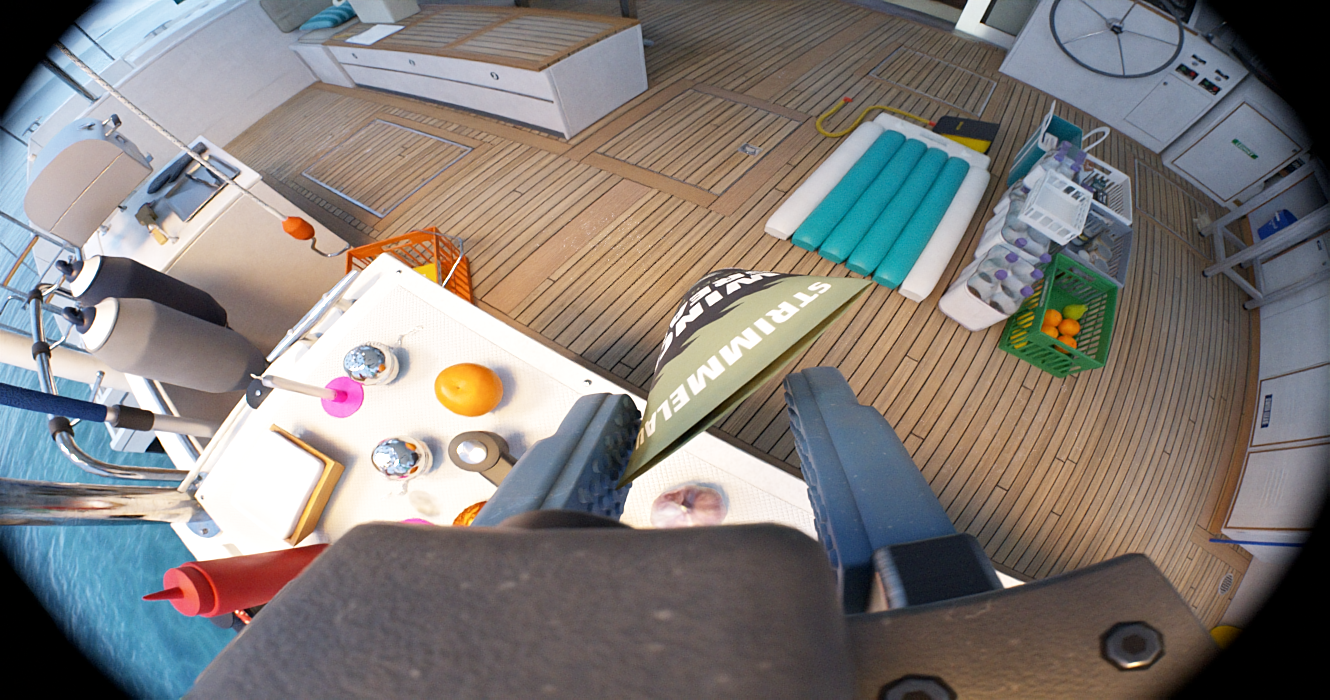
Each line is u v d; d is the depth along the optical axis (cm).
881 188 137.2
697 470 36.7
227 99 178.6
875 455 5.2
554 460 6.8
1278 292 95.3
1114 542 92.1
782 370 124.5
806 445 6.2
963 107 168.0
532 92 142.5
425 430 39.3
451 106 181.3
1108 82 142.6
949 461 110.4
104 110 116.5
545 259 143.3
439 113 182.2
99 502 24.6
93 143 51.3
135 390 67.7
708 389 7.6
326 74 201.3
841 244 129.6
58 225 54.2
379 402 40.6
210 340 68.0
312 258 125.2
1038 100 172.6
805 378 8.2
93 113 111.8
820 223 132.5
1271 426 81.0
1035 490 103.7
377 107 191.6
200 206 86.7
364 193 163.8
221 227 90.8
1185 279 126.0
